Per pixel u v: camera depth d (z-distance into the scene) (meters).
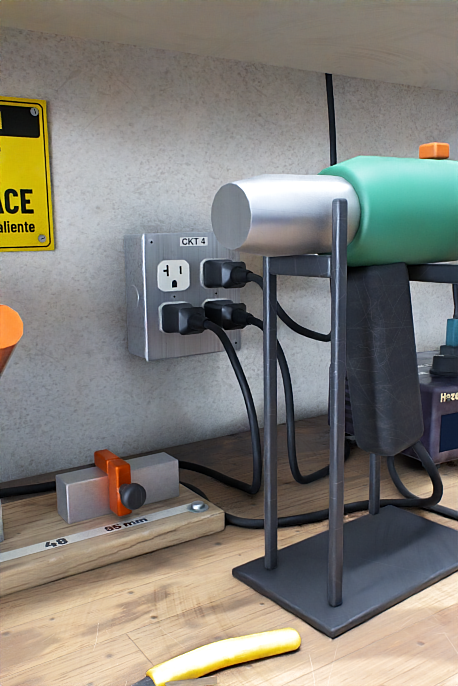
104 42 0.614
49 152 0.600
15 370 0.609
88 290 0.637
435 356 0.650
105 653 0.360
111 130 0.628
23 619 0.393
